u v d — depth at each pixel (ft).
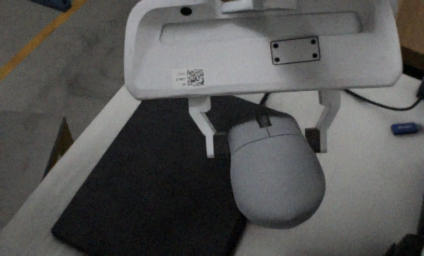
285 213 0.954
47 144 2.755
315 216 2.218
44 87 6.718
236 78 1.090
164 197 2.179
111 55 7.144
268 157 1.018
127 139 2.385
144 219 2.106
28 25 7.609
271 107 2.642
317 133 1.111
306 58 1.068
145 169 2.274
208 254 2.006
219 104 2.539
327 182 2.338
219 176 2.255
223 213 2.132
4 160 2.676
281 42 1.071
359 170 2.384
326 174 2.368
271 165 1.002
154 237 2.052
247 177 1.004
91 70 6.939
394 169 2.388
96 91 6.676
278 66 1.076
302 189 0.964
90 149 2.445
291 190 0.964
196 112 1.134
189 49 1.096
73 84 6.758
